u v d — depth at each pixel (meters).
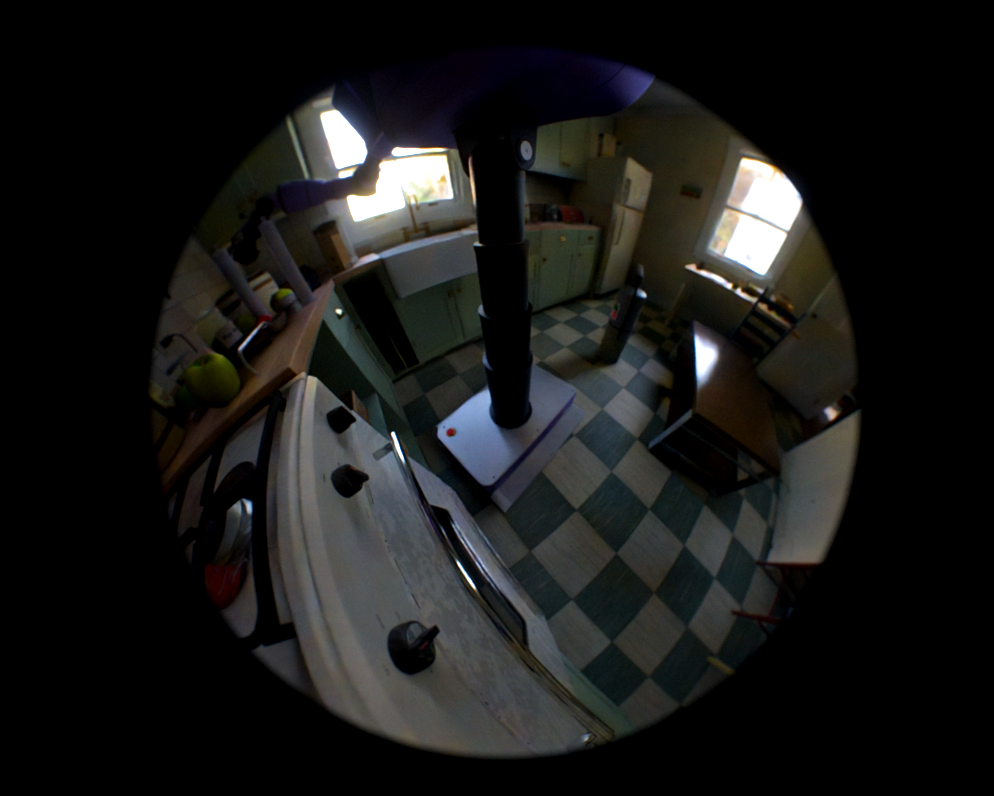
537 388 0.951
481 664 0.118
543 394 0.926
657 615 0.453
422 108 0.104
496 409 0.771
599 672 0.343
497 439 0.794
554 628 0.505
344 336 0.604
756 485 0.681
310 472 0.138
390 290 0.910
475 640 0.153
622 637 0.429
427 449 1.073
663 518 0.732
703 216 1.065
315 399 0.206
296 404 0.170
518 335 0.480
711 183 0.765
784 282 0.709
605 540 0.722
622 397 1.224
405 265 0.850
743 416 0.571
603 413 1.157
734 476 0.641
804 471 0.452
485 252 0.321
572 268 1.668
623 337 1.215
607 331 1.284
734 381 0.708
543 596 0.601
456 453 0.763
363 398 0.720
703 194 0.907
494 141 0.165
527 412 0.844
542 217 1.328
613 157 0.908
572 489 0.894
